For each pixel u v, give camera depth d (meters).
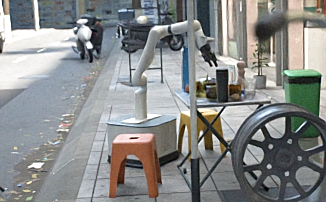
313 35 7.612
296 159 3.235
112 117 6.316
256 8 10.523
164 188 3.751
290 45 7.765
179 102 7.131
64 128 6.429
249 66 10.653
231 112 6.318
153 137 3.710
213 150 4.687
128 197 3.601
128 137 3.718
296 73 4.935
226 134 5.247
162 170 4.173
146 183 3.873
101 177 4.056
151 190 3.569
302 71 5.060
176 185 3.802
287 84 5.029
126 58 13.945
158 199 3.537
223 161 4.340
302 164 3.239
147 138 3.657
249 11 10.524
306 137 5.003
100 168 4.288
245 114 6.171
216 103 3.477
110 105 7.123
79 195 3.678
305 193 3.262
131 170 4.205
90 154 4.724
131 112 6.578
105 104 7.223
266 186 3.619
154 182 3.575
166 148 4.394
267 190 3.607
